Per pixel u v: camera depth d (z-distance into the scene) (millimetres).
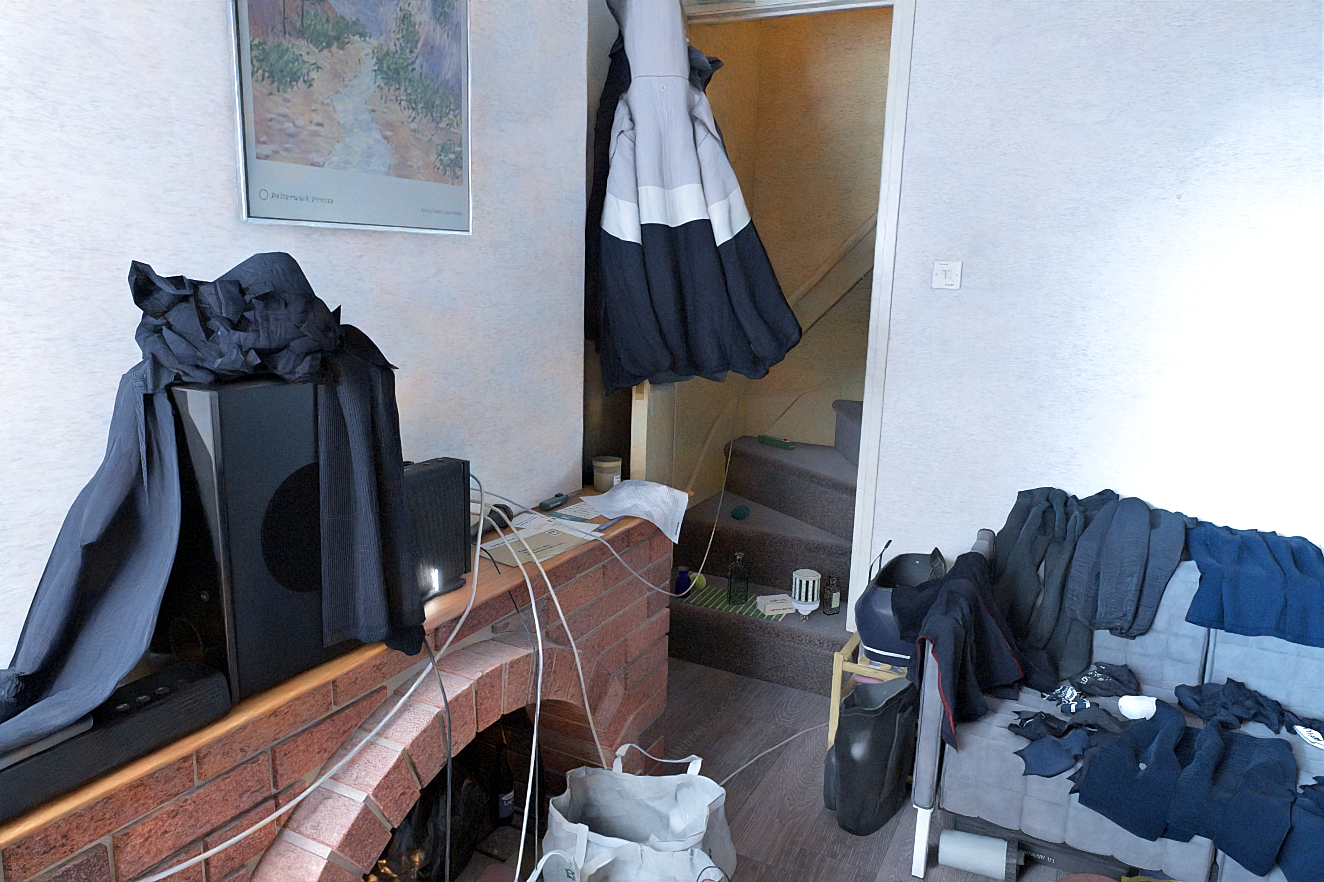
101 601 1082
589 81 2686
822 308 3860
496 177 1855
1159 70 2359
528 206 1964
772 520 3530
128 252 1192
